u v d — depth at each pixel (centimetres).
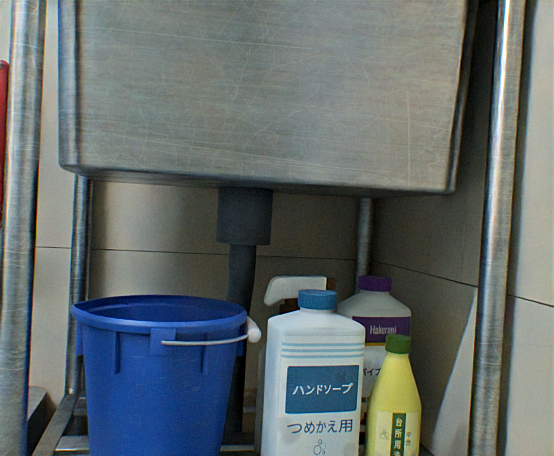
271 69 63.9
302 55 64.5
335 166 66.2
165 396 63.1
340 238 113.5
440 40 67.5
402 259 100.9
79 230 99.3
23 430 57.3
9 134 55.6
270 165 64.7
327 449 66.5
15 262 55.8
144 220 106.0
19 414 56.8
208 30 62.3
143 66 61.2
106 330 62.9
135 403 62.9
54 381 103.8
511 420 67.8
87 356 65.9
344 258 113.8
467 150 80.9
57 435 81.7
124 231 105.3
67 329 100.7
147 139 61.9
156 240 106.5
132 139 61.6
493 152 66.4
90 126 60.7
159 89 61.7
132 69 61.0
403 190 69.3
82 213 99.3
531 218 66.0
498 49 66.3
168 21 61.4
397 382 68.5
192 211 107.6
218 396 67.5
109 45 60.4
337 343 66.4
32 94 55.9
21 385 56.8
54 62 101.9
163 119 62.0
